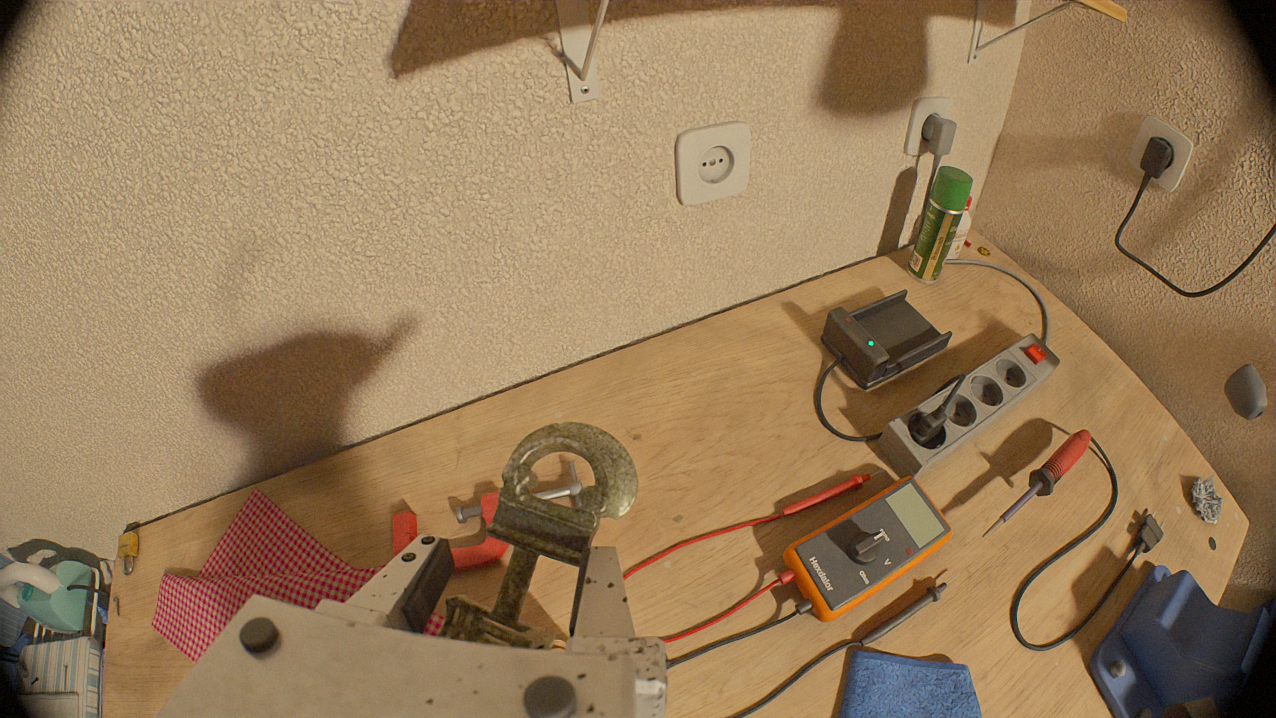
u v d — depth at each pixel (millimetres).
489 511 414
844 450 435
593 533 109
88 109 167
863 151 498
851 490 406
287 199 306
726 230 511
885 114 468
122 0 137
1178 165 290
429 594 91
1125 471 345
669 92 374
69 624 303
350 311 400
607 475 115
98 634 423
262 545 409
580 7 294
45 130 150
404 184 344
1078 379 439
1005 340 498
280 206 307
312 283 364
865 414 459
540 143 367
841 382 490
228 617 340
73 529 377
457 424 507
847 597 312
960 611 309
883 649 304
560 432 124
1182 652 158
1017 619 288
